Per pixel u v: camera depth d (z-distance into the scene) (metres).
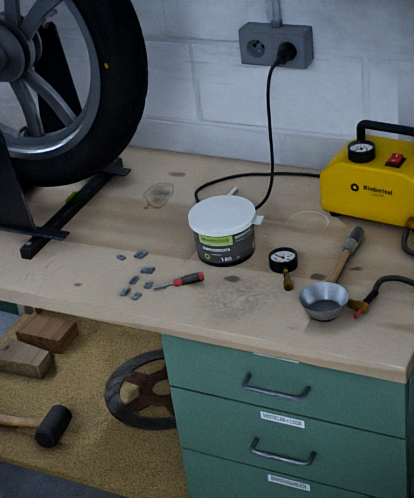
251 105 2.327
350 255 2.043
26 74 2.151
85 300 2.023
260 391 1.930
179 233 2.183
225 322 1.913
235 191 2.290
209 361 2.002
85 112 2.131
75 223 2.266
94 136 2.115
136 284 2.047
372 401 1.874
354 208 2.117
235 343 1.894
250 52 2.196
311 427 1.980
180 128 2.451
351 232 2.061
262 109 2.321
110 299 2.016
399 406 1.853
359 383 1.864
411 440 1.920
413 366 1.797
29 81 2.158
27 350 2.761
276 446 2.053
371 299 1.897
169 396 2.606
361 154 2.053
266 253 2.083
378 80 2.158
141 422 2.538
